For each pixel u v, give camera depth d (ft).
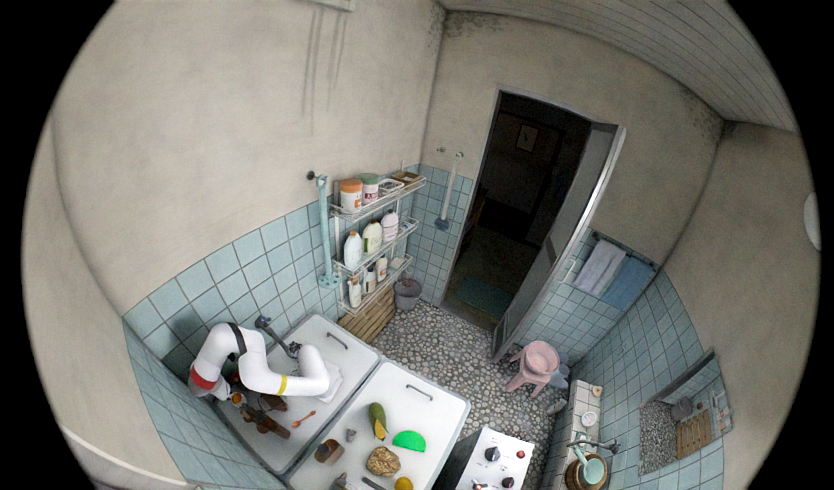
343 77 2.211
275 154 1.995
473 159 4.400
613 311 4.297
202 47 0.766
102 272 0.649
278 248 2.548
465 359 5.611
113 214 0.686
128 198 0.789
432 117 4.320
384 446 2.196
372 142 3.307
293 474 1.653
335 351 3.129
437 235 5.695
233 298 2.126
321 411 2.389
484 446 2.190
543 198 9.564
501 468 1.953
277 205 2.304
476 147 4.249
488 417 4.396
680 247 2.766
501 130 12.244
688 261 2.444
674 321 2.413
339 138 2.692
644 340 3.068
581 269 4.327
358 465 1.948
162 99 0.733
